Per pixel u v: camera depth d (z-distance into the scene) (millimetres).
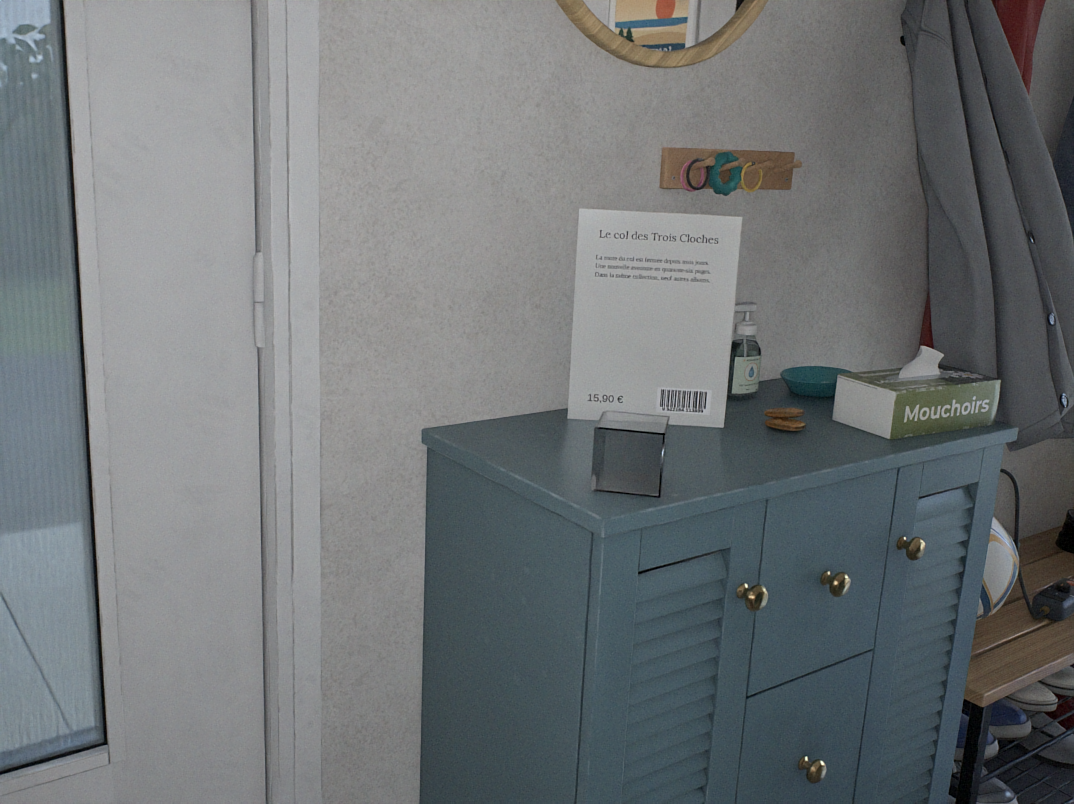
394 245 1354
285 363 1291
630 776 1275
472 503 1366
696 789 1367
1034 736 2213
